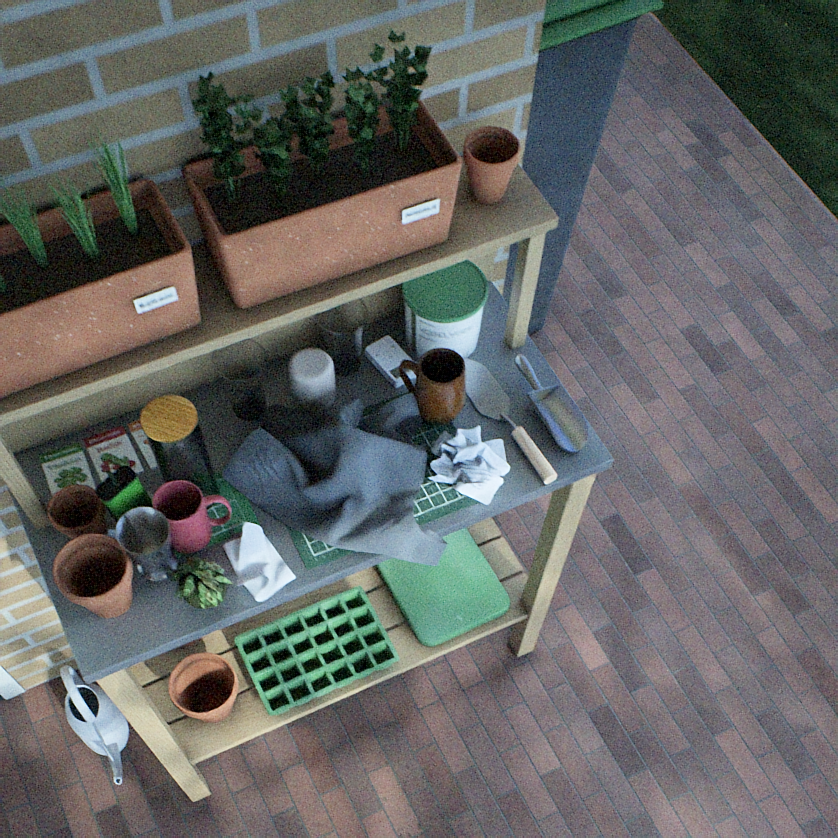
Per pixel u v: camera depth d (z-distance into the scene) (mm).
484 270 1709
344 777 2256
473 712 2325
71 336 1248
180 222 1367
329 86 1195
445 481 1552
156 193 1252
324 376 1557
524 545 2510
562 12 1868
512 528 2530
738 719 2328
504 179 1401
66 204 1153
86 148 1208
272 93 1258
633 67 3248
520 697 2342
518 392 1645
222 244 1230
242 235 1228
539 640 2403
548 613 2433
